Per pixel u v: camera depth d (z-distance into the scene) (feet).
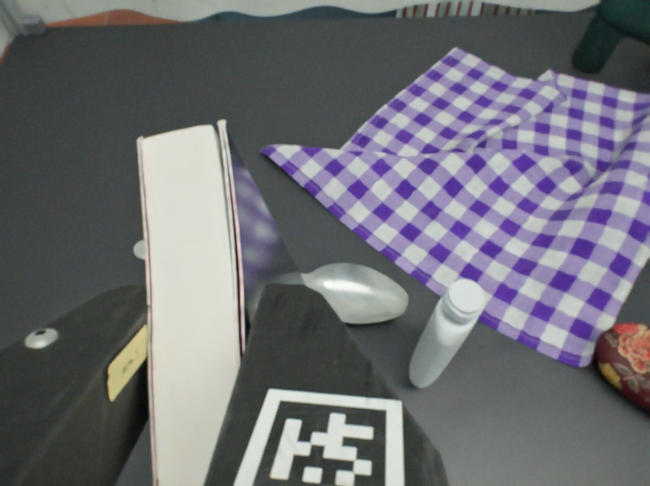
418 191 1.614
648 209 1.424
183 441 0.340
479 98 1.866
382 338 1.373
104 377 0.300
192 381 0.353
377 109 1.843
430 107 1.842
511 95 1.851
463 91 1.887
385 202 1.608
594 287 1.411
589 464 1.203
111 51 2.022
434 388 1.300
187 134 0.419
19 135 1.779
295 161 1.664
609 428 1.247
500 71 1.946
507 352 1.351
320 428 0.247
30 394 0.275
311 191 1.614
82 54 2.013
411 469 0.224
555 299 1.424
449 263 1.493
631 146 1.593
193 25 2.110
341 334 0.333
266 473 0.220
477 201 1.613
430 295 1.442
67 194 1.639
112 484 0.310
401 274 1.478
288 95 1.883
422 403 1.280
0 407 0.265
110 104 1.860
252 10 2.129
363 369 0.296
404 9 2.761
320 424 0.250
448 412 1.268
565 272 1.428
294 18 3.013
